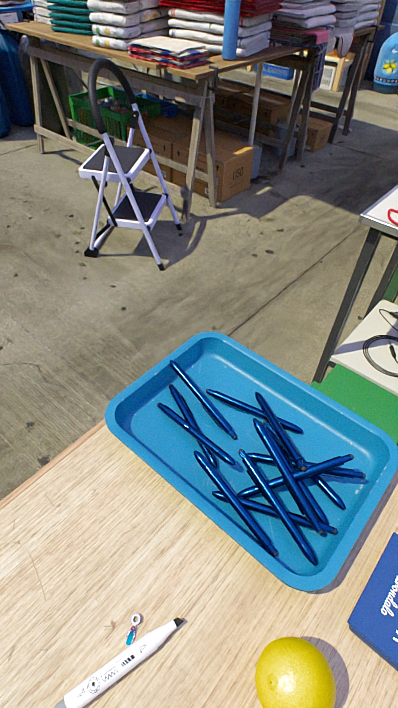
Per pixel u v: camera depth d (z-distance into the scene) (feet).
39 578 1.347
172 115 10.177
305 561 1.396
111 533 1.452
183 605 1.307
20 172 8.861
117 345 5.373
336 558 1.310
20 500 1.524
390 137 11.067
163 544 1.432
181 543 1.436
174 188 7.329
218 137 8.417
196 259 6.798
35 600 1.304
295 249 7.102
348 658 1.226
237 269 6.638
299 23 6.975
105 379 4.969
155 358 5.235
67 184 8.540
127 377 5.004
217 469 1.620
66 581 1.344
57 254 6.770
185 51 5.971
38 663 1.195
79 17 7.245
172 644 1.236
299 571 1.370
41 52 8.090
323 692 0.986
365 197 8.558
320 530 1.406
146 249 6.956
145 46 6.214
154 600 1.314
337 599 1.332
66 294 6.063
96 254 6.734
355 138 10.935
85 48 6.897
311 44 7.367
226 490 1.487
